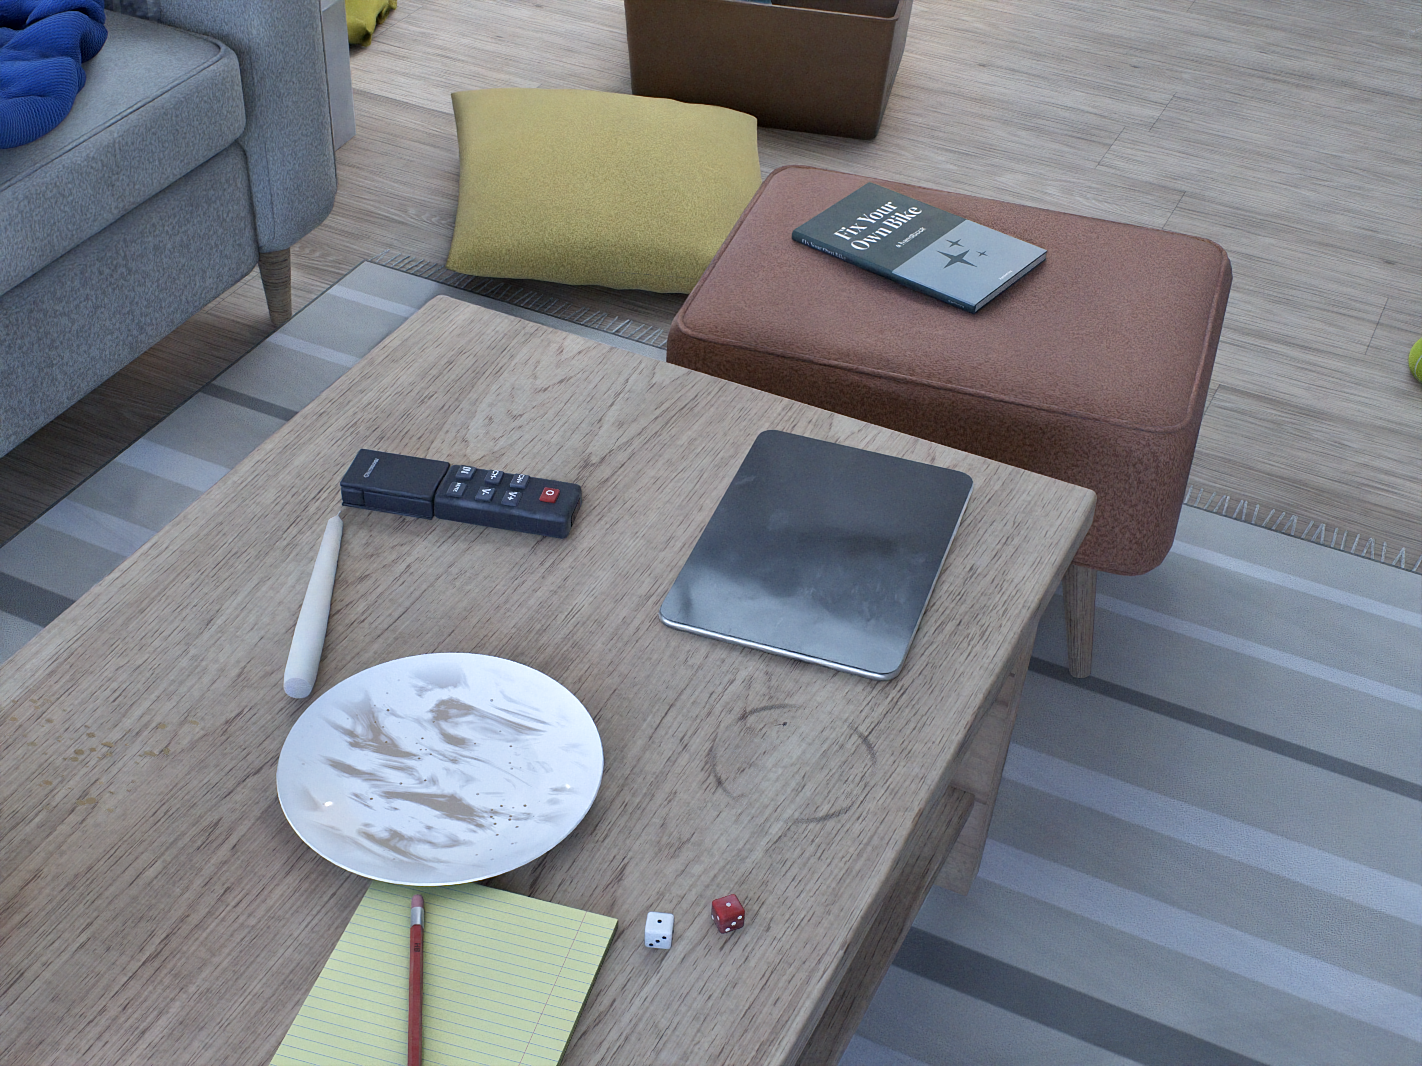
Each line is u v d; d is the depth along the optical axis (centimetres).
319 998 108.0
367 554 140.1
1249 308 252.8
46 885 114.8
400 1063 104.8
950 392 174.3
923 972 164.7
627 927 113.7
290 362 234.6
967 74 305.9
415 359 160.2
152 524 209.1
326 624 132.3
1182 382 174.8
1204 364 178.7
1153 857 175.8
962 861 169.0
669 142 255.6
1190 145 289.0
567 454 150.5
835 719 128.1
